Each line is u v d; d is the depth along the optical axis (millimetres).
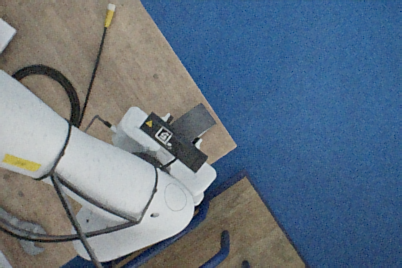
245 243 2483
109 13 1635
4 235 1635
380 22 2554
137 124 1504
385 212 2535
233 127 2543
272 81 2548
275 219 2494
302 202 2536
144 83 1646
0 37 1633
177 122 1552
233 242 2483
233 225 2485
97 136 1642
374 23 2554
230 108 2545
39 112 1136
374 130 2543
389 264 2530
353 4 2556
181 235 2027
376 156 2541
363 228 2533
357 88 2548
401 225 2534
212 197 2496
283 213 2534
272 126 2543
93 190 1189
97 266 1208
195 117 1555
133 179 1212
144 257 2020
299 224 2533
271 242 2484
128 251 1322
